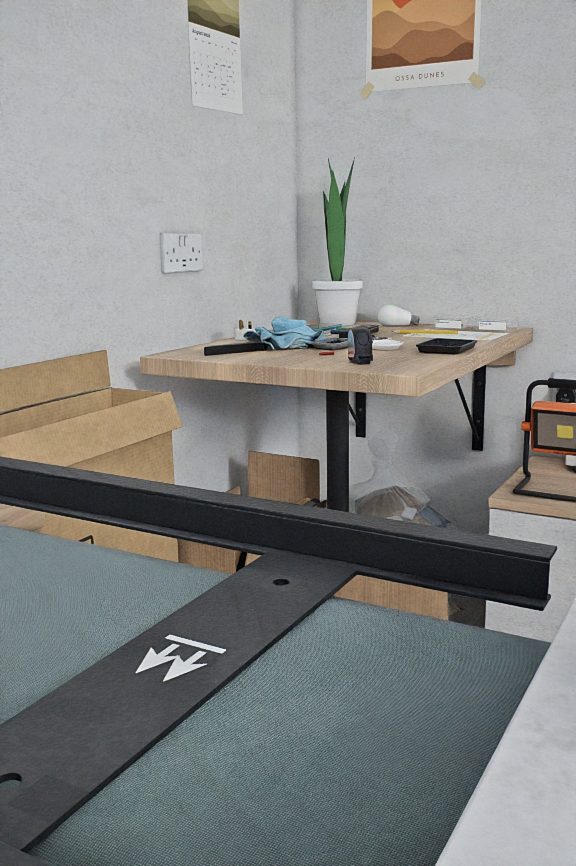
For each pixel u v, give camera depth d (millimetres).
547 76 1945
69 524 1410
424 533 310
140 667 248
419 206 2158
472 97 2037
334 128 2226
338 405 1806
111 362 1721
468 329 2067
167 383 1893
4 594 306
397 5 2077
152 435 1539
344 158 2230
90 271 1641
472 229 2105
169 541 1665
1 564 334
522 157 2010
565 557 1740
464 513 2278
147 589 308
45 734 215
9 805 189
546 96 1955
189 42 1837
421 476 2317
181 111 1839
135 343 1782
